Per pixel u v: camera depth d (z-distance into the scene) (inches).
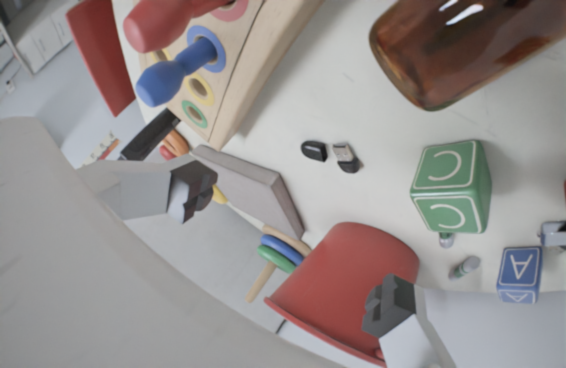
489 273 7.02
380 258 8.50
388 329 2.56
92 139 50.37
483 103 3.32
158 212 2.96
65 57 48.73
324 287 8.07
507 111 3.06
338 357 14.67
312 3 3.13
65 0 34.44
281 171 10.27
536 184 3.49
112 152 52.36
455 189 3.60
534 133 2.89
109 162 2.28
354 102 5.26
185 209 2.94
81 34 7.99
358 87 4.85
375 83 4.52
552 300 5.32
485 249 6.22
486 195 3.74
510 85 2.70
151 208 2.85
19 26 26.01
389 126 5.21
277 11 3.08
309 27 4.24
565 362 2.70
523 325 6.01
